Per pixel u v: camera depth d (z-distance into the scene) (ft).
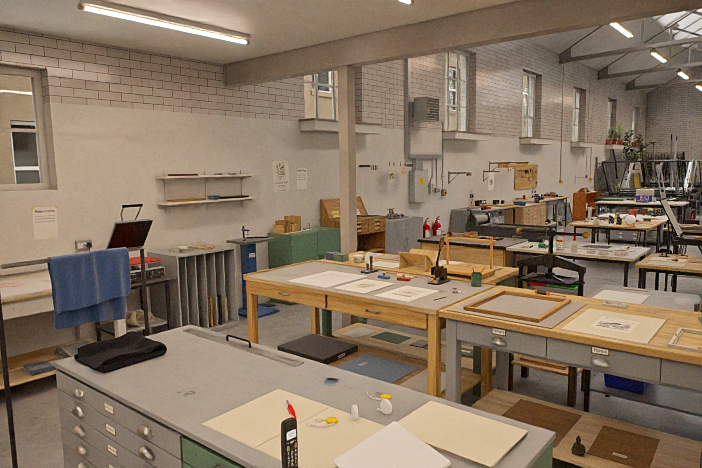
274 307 22.534
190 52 18.689
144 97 18.465
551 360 9.390
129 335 8.972
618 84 65.632
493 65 38.964
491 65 38.715
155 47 17.842
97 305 10.306
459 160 36.013
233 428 6.136
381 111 28.946
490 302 11.024
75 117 16.753
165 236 19.451
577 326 9.317
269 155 23.018
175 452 6.352
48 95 16.181
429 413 6.336
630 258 15.993
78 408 7.943
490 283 12.751
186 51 18.521
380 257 16.878
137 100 18.278
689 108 75.063
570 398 12.844
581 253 16.993
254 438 5.900
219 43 17.430
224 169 21.256
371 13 14.320
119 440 7.259
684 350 8.091
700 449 9.803
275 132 23.192
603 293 12.330
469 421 6.121
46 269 16.213
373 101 28.346
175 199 19.485
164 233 19.412
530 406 11.640
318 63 17.829
